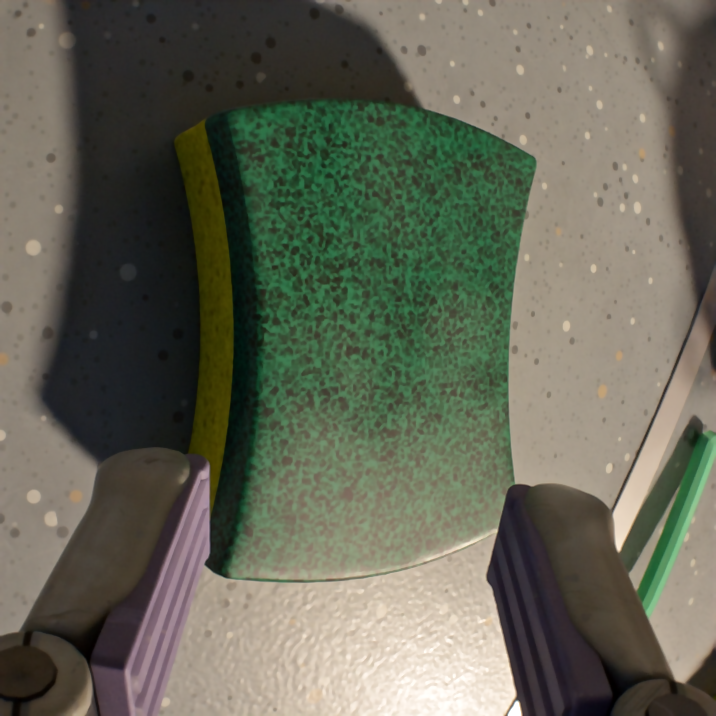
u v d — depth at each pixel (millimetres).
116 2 131
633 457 224
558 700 65
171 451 91
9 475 130
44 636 61
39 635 61
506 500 93
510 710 208
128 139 136
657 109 216
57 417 134
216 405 139
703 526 253
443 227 142
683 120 224
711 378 244
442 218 142
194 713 155
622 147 208
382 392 139
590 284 205
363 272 134
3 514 130
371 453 139
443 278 143
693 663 265
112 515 79
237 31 144
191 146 133
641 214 215
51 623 64
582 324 205
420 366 143
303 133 125
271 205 123
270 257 124
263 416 127
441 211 142
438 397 146
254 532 128
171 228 142
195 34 140
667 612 248
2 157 124
